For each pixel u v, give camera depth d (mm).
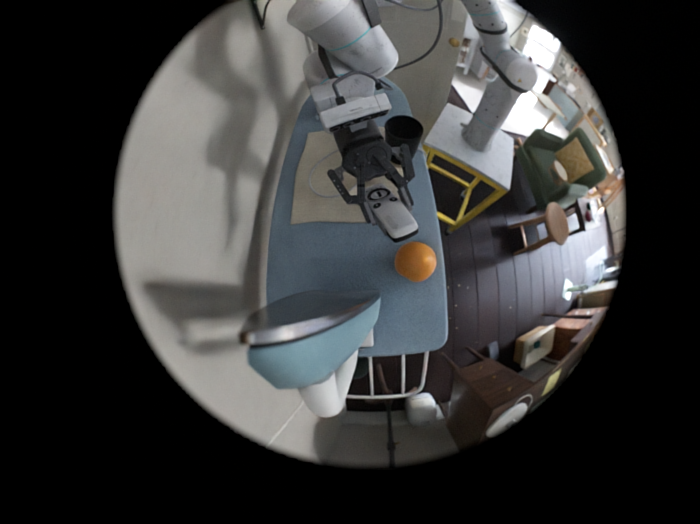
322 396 77
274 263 322
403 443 336
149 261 87
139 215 77
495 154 580
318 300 150
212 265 221
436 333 259
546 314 789
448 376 799
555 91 1595
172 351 67
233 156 289
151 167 93
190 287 157
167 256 124
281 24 307
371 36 165
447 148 592
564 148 809
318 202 366
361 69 239
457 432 278
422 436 375
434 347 248
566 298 826
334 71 224
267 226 432
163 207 124
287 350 59
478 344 873
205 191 217
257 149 379
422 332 262
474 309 984
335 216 351
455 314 988
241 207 325
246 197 344
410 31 529
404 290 295
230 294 252
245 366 210
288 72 472
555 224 698
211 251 224
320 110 225
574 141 678
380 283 302
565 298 833
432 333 260
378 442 367
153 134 83
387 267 312
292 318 76
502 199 1276
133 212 66
